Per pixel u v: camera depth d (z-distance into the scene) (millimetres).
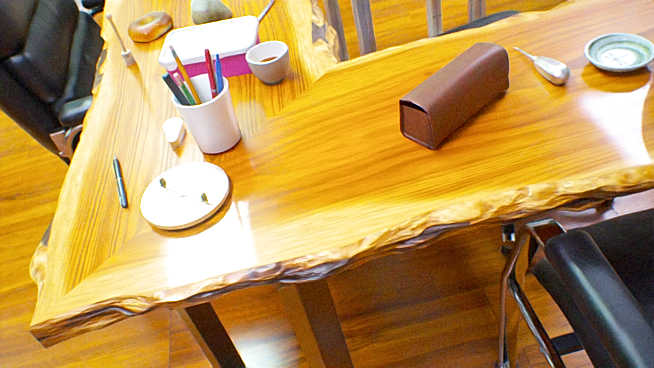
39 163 2373
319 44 1114
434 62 992
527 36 994
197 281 745
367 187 807
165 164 933
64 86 1371
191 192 845
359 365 1462
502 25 1033
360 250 736
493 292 1538
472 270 1600
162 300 740
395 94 948
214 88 906
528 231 869
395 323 1528
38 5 1443
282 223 789
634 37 899
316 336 882
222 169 896
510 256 994
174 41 1104
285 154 893
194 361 1563
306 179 843
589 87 868
